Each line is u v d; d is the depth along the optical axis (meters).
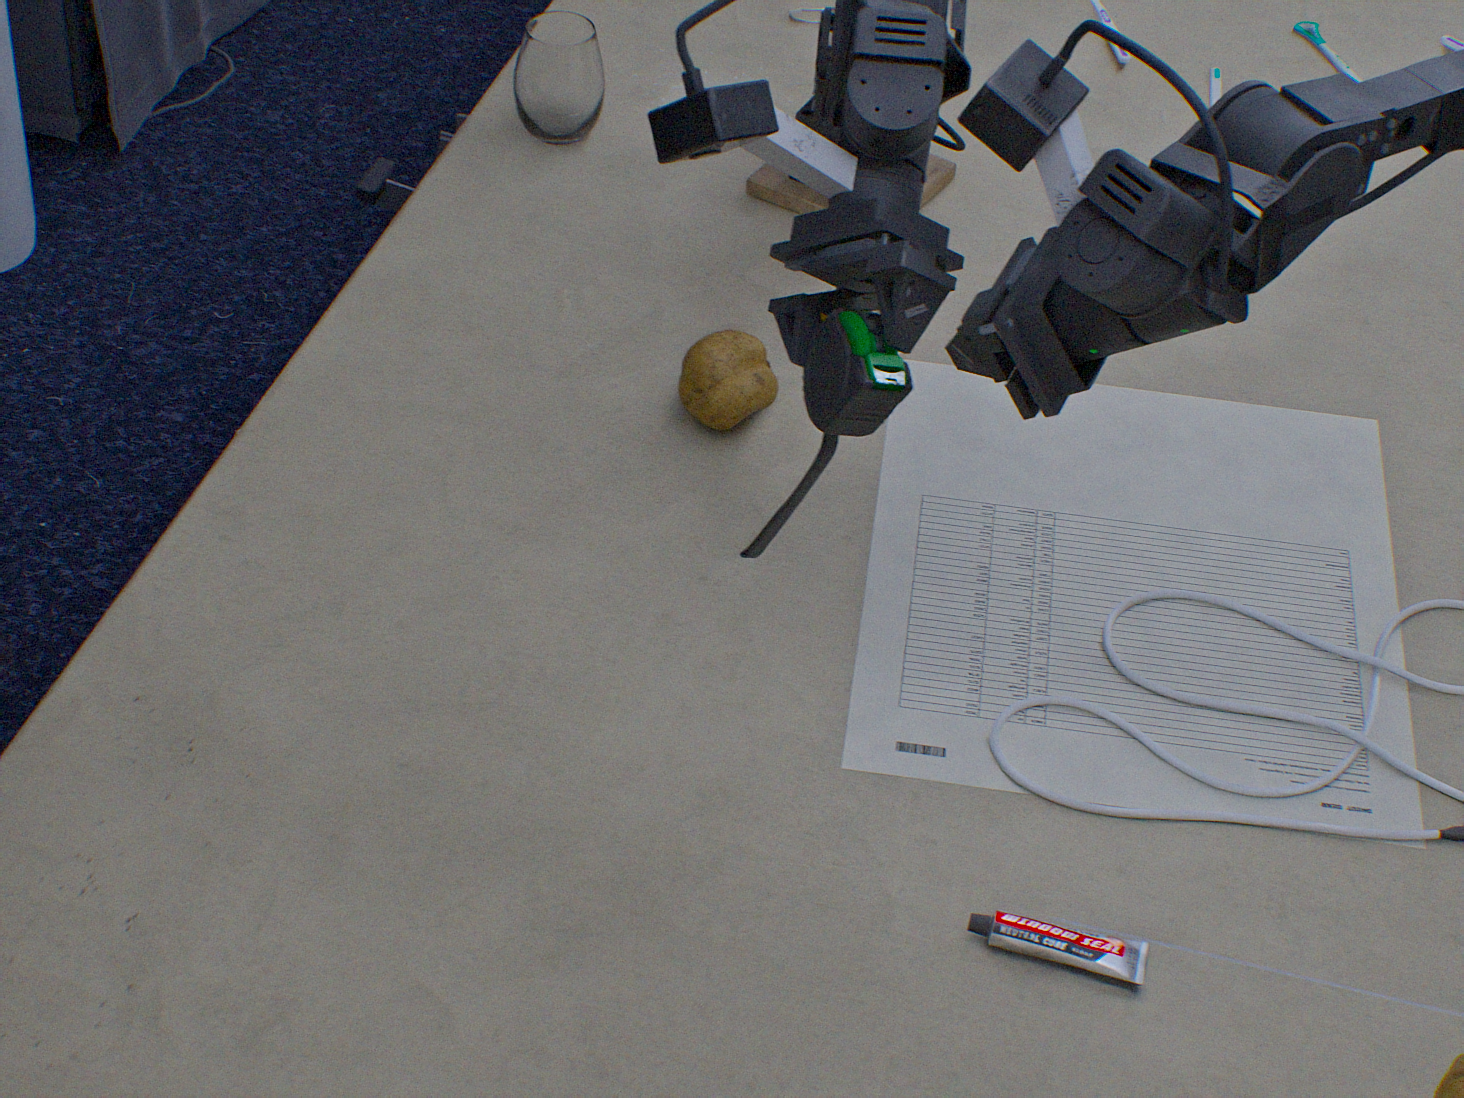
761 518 1.921
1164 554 1.918
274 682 1.752
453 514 1.902
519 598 1.835
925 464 1.983
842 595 1.860
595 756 1.717
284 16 4.102
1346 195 1.377
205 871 1.617
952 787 1.716
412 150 3.819
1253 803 1.722
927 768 1.728
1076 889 1.652
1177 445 2.023
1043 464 1.993
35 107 3.692
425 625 1.806
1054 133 1.380
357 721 1.728
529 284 2.137
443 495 1.918
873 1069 1.531
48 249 3.560
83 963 1.554
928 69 1.498
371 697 1.747
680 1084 1.513
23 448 3.221
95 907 1.588
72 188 3.681
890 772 1.722
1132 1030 1.566
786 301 1.589
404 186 2.495
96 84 3.692
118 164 3.737
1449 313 2.193
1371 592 1.900
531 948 1.586
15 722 2.851
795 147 1.517
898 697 1.779
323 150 3.802
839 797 1.702
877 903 1.632
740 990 1.571
